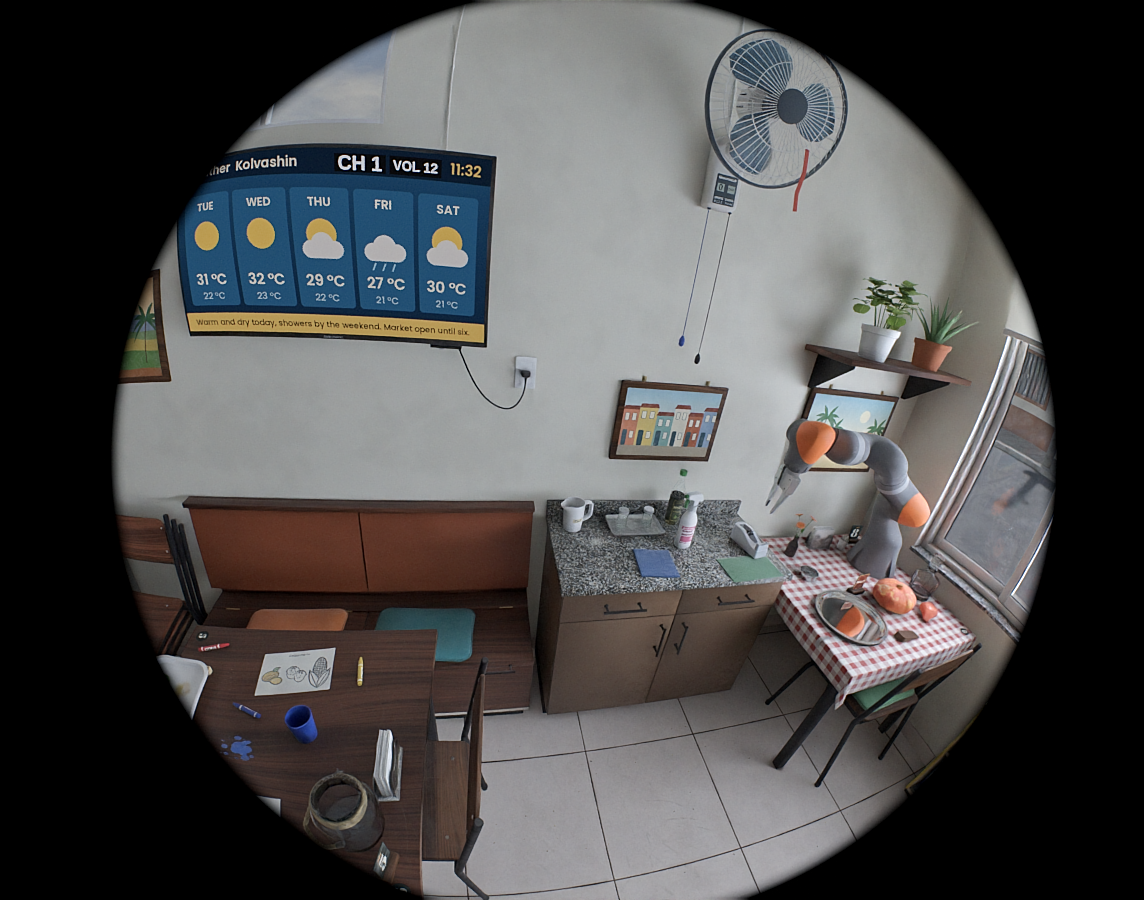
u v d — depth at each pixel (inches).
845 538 78.14
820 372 65.71
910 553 75.93
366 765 35.04
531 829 53.99
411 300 47.57
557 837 53.38
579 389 60.99
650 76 44.11
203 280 40.83
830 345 66.06
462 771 45.82
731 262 56.74
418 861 28.25
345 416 55.83
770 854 51.85
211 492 56.24
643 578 57.90
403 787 33.93
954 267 63.78
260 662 42.25
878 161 53.20
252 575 60.67
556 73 42.35
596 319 56.82
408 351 53.75
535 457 64.68
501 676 63.85
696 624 63.97
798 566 72.88
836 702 51.84
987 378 61.32
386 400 56.05
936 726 64.36
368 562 64.32
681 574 59.68
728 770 65.07
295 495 59.42
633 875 49.19
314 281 44.08
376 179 39.79
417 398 56.83
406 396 56.38
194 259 39.22
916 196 56.63
